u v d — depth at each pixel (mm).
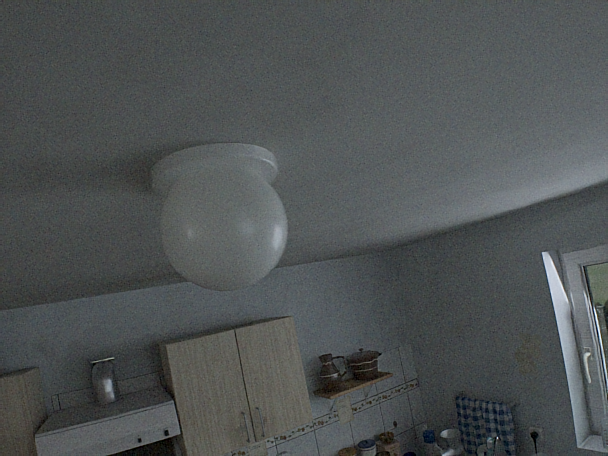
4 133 290
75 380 1607
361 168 612
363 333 2385
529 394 1808
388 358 2445
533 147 674
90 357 1655
